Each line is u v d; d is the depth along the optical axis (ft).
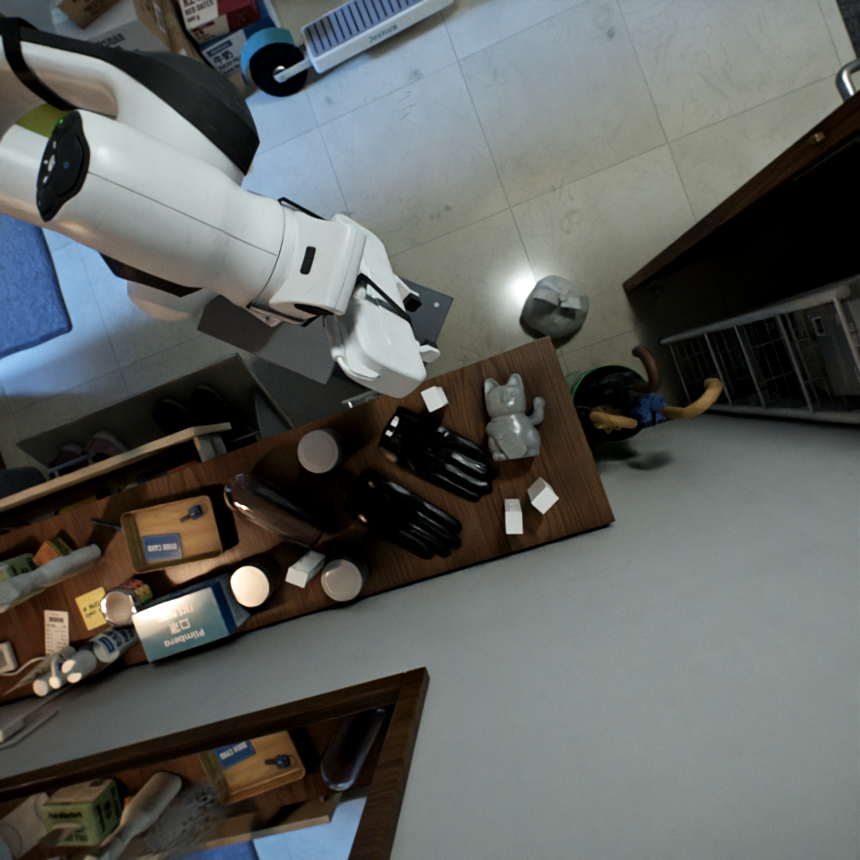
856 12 4.955
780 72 5.083
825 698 1.131
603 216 5.411
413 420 2.717
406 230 5.746
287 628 2.894
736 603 1.607
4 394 6.679
